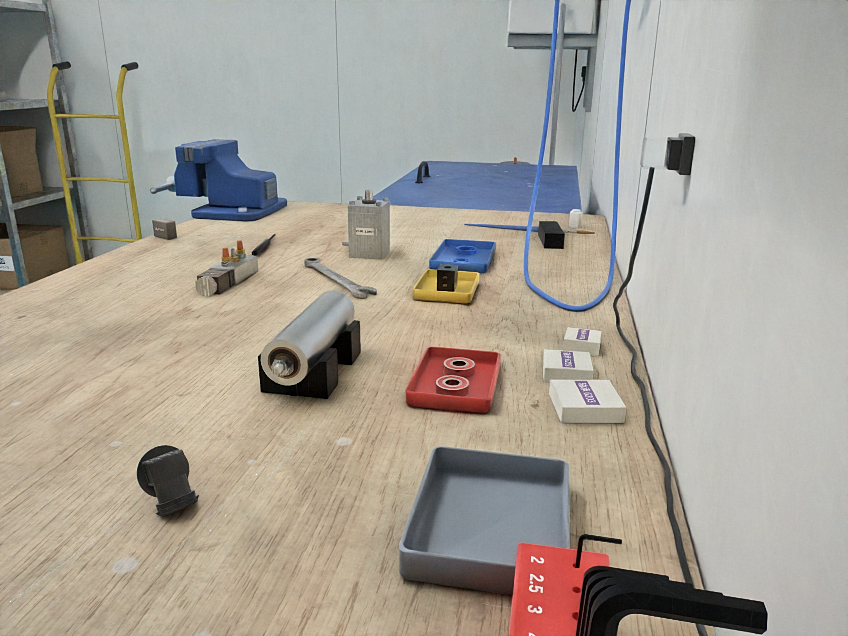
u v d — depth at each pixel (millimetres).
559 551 329
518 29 2272
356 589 359
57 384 587
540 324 734
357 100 3070
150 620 338
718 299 391
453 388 559
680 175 543
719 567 347
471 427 522
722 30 434
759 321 313
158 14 3116
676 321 513
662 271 594
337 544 393
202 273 826
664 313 568
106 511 420
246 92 3158
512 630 283
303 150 3198
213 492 440
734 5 407
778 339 286
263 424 524
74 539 395
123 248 1024
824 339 239
